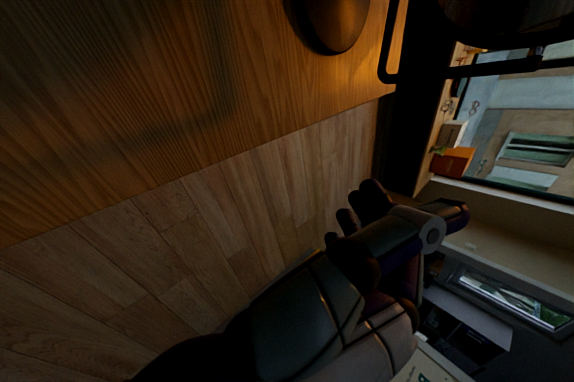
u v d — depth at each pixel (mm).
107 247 765
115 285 833
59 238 663
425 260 3010
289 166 1288
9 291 628
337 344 53
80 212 147
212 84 176
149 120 155
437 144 1918
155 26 138
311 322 53
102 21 122
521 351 2512
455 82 1547
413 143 1847
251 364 52
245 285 1422
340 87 293
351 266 61
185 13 147
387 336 59
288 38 209
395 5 180
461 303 2739
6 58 105
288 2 196
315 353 51
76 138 132
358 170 1980
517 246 1845
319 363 51
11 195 122
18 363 708
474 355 2792
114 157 149
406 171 2042
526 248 1813
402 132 1878
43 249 646
